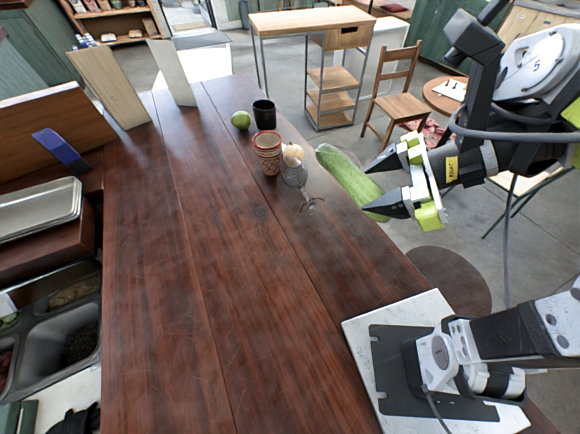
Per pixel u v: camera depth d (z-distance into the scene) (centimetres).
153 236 54.7
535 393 119.5
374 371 37.2
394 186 208.9
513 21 257.6
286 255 51.5
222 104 91.9
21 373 50.6
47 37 279.7
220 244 53.3
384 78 205.7
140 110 80.7
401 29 254.5
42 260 52.4
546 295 149.6
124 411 35.6
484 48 16.8
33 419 45.0
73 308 58.6
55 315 57.6
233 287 47.2
